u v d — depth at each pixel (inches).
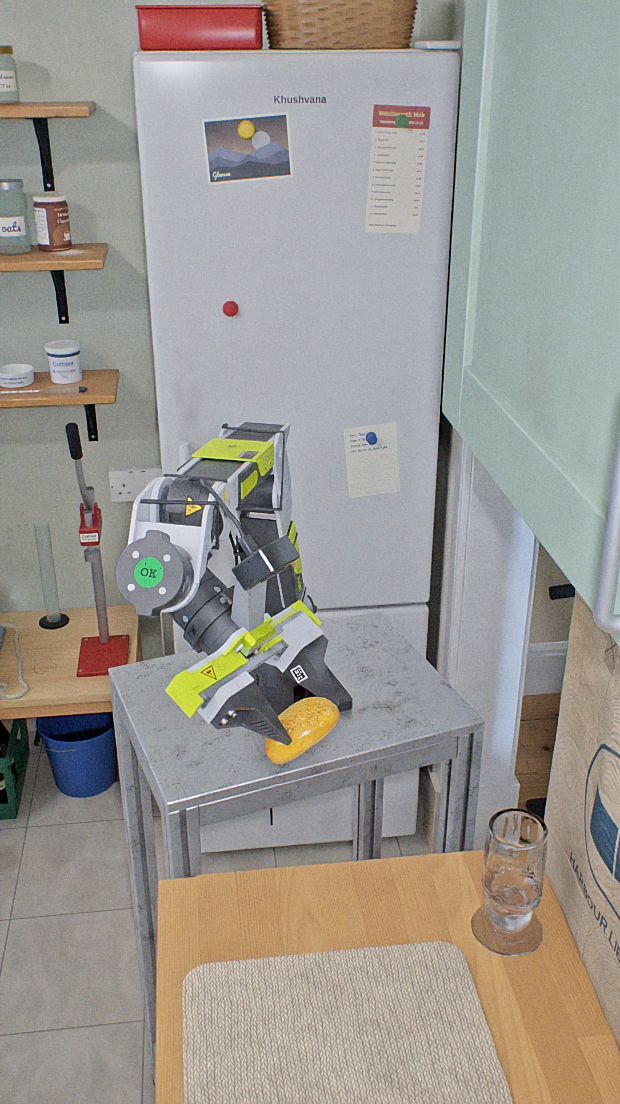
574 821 41.32
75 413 100.49
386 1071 37.00
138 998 83.02
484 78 30.34
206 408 76.39
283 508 46.82
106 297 95.92
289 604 52.17
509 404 30.45
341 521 81.84
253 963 41.37
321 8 72.93
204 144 68.28
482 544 83.01
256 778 51.48
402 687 58.69
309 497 80.58
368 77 67.66
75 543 106.62
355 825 73.49
